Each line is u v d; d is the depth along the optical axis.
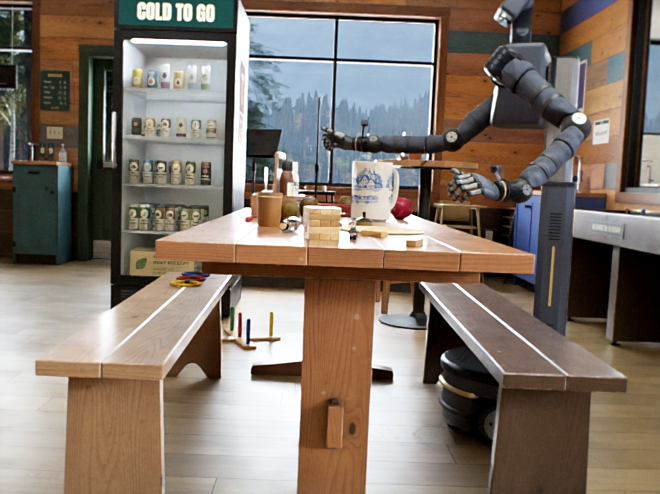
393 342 4.126
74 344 1.836
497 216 7.411
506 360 1.847
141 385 1.823
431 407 2.921
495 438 1.890
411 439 2.538
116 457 1.840
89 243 7.512
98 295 5.347
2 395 2.847
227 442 2.440
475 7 7.216
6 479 2.064
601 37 6.167
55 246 6.982
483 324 2.336
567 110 2.216
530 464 1.883
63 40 7.247
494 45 7.250
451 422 2.600
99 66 7.422
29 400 2.800
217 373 3.229
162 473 1.853
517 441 1.879
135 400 1.826
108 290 5.601
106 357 1.727
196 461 2.263
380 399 3.006
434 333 3.253
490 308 2.660
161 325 2.122
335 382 1.738
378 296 5.526
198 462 2.256
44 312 4.602
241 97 4.762
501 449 1.882
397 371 3.477
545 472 1.884
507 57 2.329
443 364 2.641
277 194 2.097
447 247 1.619
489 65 2.361
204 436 2.489
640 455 2.451
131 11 4.396
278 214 2.112
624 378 1.715
